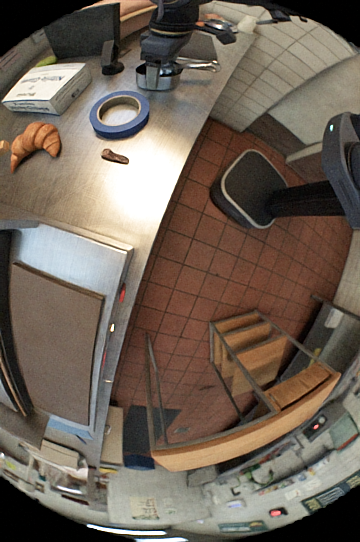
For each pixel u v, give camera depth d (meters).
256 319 1.430
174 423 1.703
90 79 0.168
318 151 0.840
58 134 0.203
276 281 1.467
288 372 1.530
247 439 0.453
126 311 0.308
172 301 1.291
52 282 0.181
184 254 1.233
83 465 0.403
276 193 0.970
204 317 1.380
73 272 0.195
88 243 0.192
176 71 0.177
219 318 1.414
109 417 1.143
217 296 1.362
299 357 1.504
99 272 0.203
